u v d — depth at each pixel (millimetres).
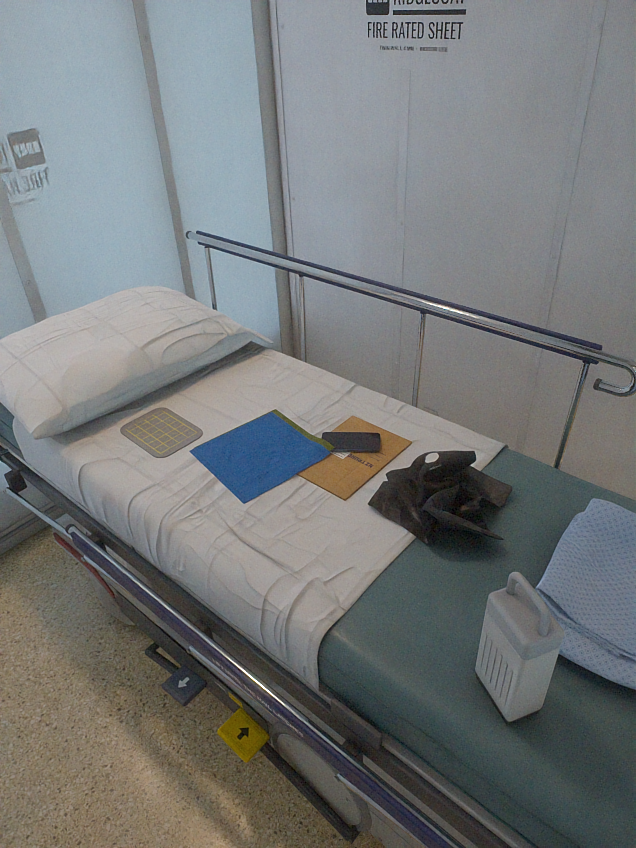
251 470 1328
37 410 1392
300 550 1140
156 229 2192
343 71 2134
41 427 1371
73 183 1910
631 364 1165
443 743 876
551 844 809
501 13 1726
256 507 1238
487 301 2187
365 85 2104
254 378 1635
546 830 800
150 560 1302
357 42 2050
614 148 1699
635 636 931
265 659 1127
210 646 1135
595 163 1748
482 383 2369
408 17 1900
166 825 1454
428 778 937
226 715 1665
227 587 1116
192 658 1519
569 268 1937
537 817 799
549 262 1970
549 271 1984
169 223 2224
